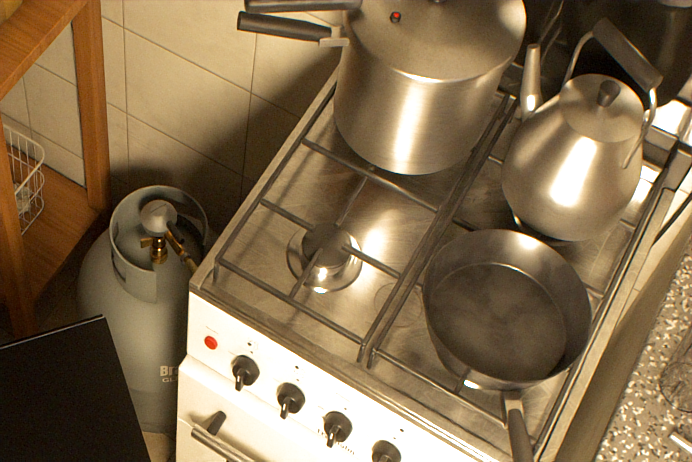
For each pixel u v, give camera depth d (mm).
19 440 1283
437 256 1199
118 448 1274
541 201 1223
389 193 1351
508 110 1362
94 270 1938
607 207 1204
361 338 1200
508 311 1207
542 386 1210
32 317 2183
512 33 1190
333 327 1209
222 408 1425
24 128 2318
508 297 1216
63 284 2353
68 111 2164
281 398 1306
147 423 2097
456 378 1218
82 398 1309
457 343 1188
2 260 2006
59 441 1281
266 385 1349
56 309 2321
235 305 1265
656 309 1270
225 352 1353
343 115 1317
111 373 1325
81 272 1972
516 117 1404
